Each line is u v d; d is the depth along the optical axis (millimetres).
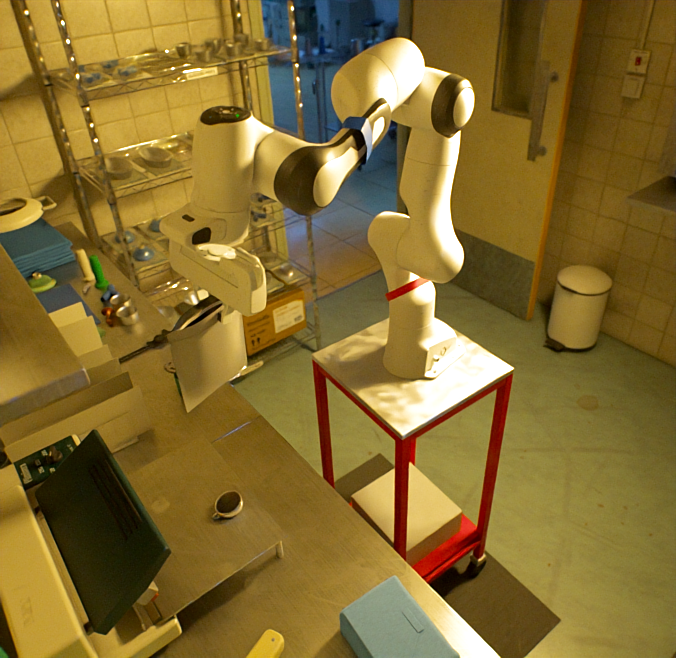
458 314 3250
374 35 8553
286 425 2601
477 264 3294
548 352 2940
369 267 3724
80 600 875
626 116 2531
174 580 972
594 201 2806
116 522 919
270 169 833
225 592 1016
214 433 1332
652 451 2386
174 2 2248
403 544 1543
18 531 942
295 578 1031
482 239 3192
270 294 2609
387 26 4845
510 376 1477
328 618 970
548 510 2177
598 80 2568
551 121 2590
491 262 3202
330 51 4604
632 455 2373
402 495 1421
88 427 1236
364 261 3789
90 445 1043
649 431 2476
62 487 1018
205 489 1125
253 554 1005
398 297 1353
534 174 2766
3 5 1921
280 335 2841
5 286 782
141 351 1592
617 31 2428
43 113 2127
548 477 2302
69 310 1461
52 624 813
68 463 1044
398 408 1370
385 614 909
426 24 2933
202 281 920
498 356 2932
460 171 3129
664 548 2028
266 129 854
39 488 1043
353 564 1049
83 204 2319
